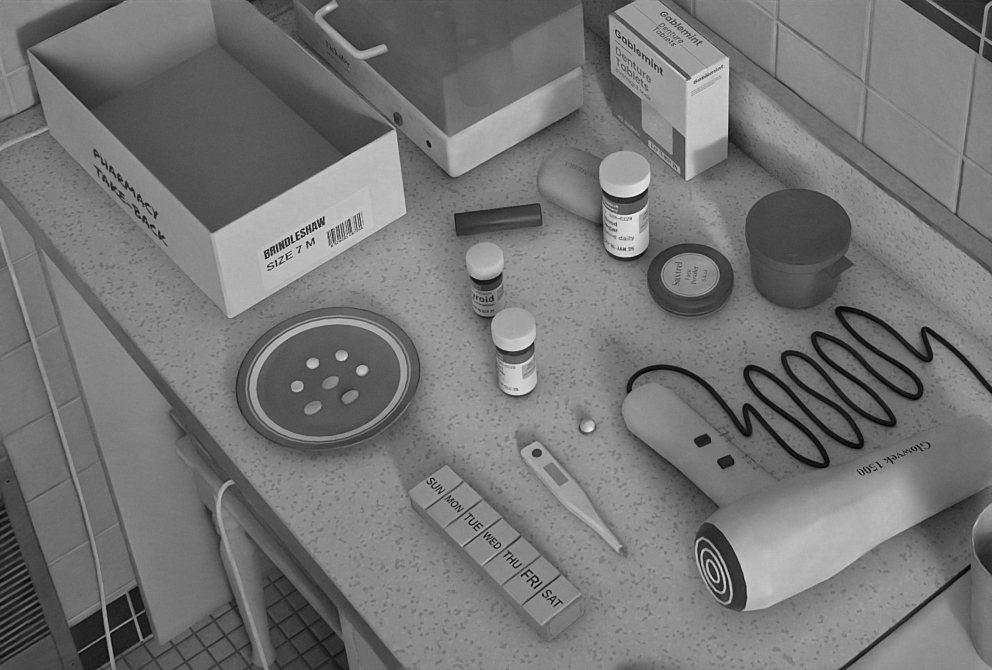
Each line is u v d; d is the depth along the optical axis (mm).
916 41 1544
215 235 1571
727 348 1611
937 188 1607
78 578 2206
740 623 1418
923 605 1436
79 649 2267
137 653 2323
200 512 2255
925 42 1536
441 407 1564
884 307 1644
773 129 1725
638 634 1411
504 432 1546
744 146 1777
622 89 1781
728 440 1485
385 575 1447
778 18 1683
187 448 2053
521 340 1525
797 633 1412
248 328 1626
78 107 1691
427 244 1697
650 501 1497
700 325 1629
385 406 1553
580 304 1646
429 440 1540
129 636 2316
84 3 1811
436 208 1730
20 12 1769
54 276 1925
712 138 1746
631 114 1787
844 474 1433
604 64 1874
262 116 1813
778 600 1397
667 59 1698
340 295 1653
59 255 1691
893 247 1657
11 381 1988
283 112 1817
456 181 1755
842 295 1654
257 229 1601
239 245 1596
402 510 1490
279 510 1490
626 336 1620
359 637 1584
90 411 2053
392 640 1407
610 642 1406
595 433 1545
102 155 1701
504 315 1540
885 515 1427
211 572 2324
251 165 1765
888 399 1571
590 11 1894
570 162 1729
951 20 1495
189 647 2329
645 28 1728
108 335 2014
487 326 1628
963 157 1561
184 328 1625
